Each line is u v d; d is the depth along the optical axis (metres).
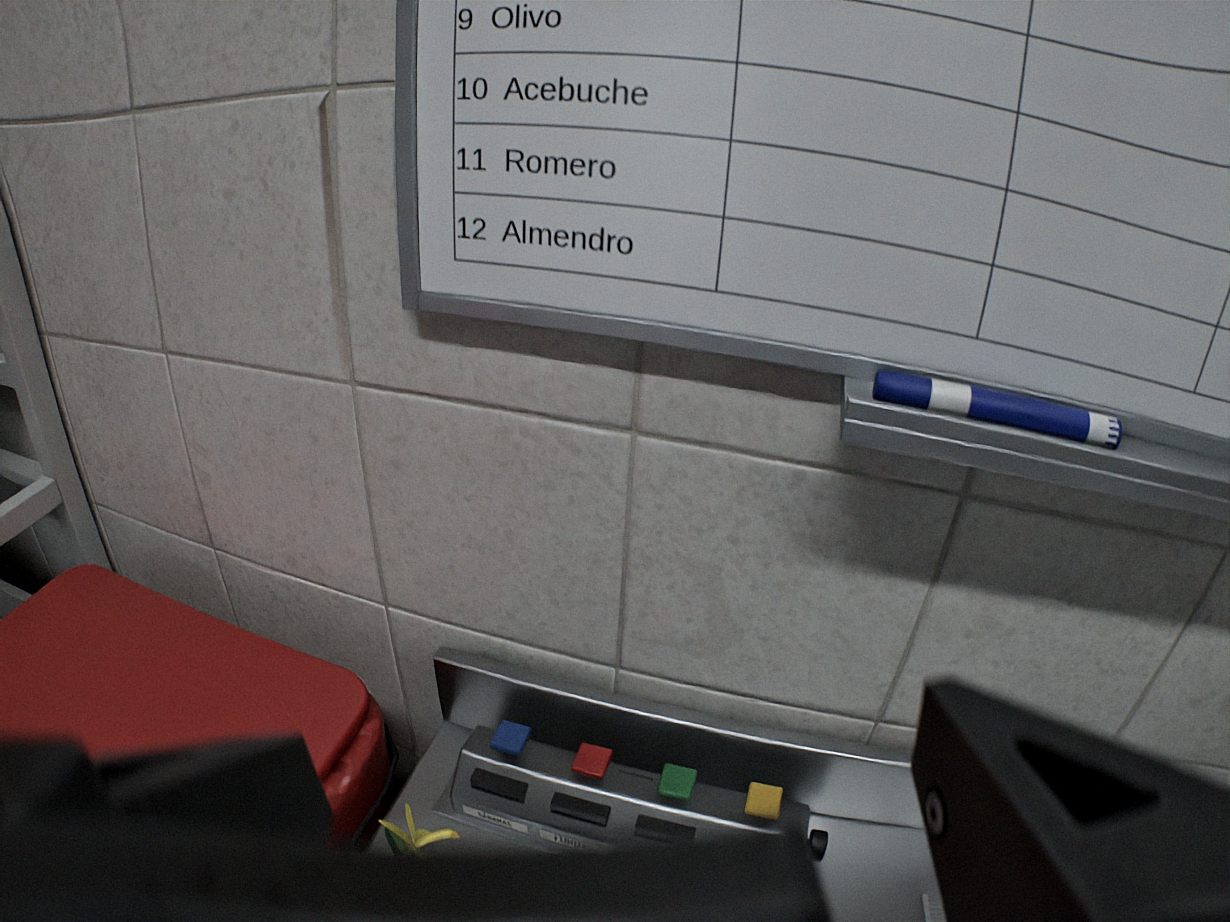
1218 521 0.355
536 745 0.522
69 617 0.554
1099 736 0.072
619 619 0.522
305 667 0.550
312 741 0.486
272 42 0.379
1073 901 0.051
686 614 0.501
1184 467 0.311
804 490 0.431
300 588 0.614
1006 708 0.082
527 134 0.361
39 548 0.779
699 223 0.361
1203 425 0.323
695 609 0.497
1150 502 0.298
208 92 0.406
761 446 0.425
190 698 0.501
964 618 0.441
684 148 0.344
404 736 0.680
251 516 0.588
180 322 0.508
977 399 0.328
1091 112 0.274
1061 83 0.273
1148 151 0.272
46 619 0.547
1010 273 0.326
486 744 0.516
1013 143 0.295
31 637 0.524
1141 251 0.296
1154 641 0.406
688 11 0.309
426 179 0.388
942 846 0.083
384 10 0.355
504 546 0.517
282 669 0.544
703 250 0.367
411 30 0.343
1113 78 0.263
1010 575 0.417
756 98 0.323
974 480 0.396
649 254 0.376
